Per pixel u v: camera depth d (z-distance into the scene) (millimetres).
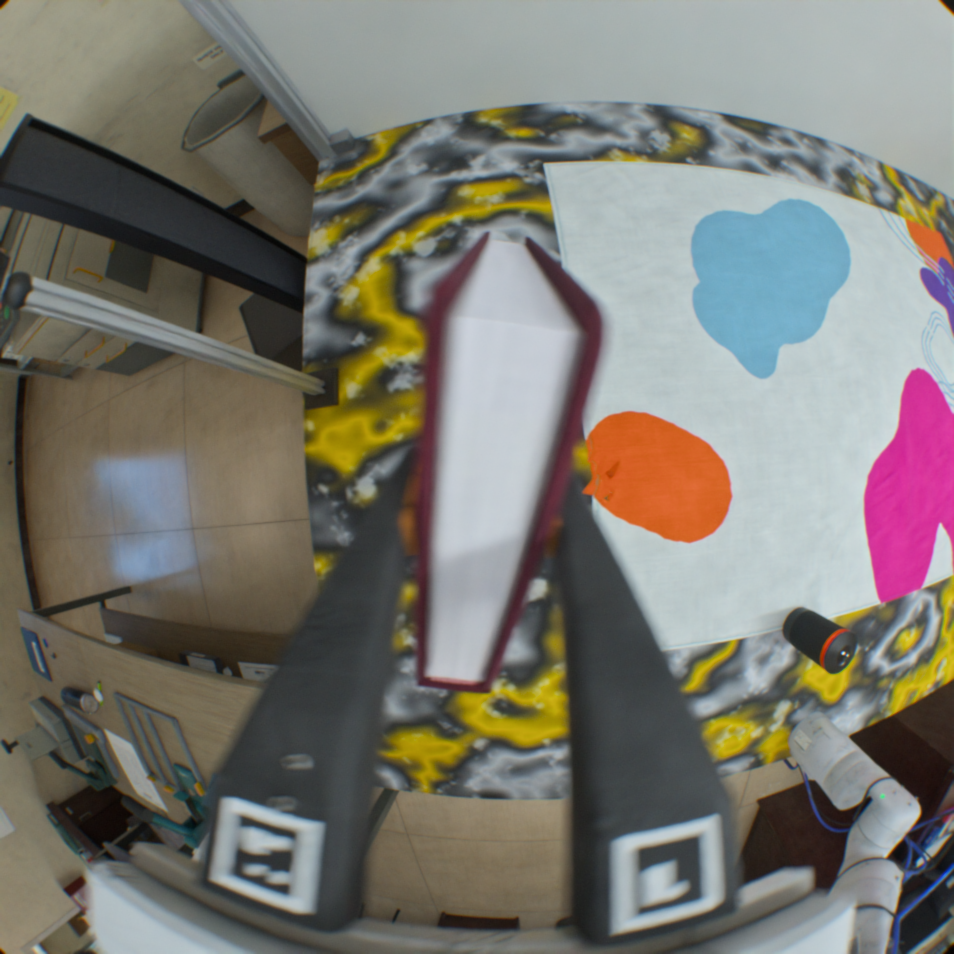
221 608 1514
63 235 655
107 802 1649
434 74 446
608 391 529
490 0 285
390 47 370
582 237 527
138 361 1406
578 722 57
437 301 59
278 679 60
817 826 776
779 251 467
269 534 1450
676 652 518
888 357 430
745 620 497
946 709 584
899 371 426
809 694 471
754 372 489
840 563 463
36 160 158
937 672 391
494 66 433
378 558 82
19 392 1928
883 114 245
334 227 597
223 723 640
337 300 596
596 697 58
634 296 518
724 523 503
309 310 605
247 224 667
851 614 457
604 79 446
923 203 357
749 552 496
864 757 301
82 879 969
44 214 204
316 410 604
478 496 87
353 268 591
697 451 509
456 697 576
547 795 554
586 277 529
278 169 933
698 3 219
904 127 235
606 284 524
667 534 519
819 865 581
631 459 526
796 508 480
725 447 501
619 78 437
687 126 481
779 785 1098
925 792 425
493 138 545
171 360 1550
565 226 531
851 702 449
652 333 515
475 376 70
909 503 425
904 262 400
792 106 367
